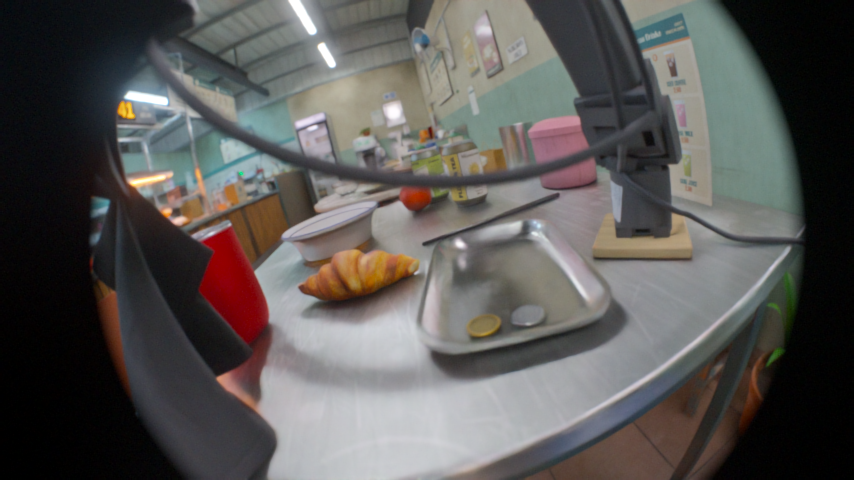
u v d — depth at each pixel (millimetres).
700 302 151
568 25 158
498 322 200
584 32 156
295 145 5393
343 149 5620
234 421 112
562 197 465
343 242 459
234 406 119
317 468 113
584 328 175
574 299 206
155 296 108
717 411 274
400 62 5401
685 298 162
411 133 5809
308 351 222
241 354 178
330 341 231
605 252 246
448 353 189
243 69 4602
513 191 585
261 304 260
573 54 176
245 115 5029
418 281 305
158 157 3741
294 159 78
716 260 183
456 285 275
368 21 4723
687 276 182
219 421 106
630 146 205
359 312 270
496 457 109
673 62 235
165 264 140
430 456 116
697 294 159
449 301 251
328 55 4323
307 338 242
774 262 143
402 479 106
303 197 5187
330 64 5159
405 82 5525
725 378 266
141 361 94
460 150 518
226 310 221
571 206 411
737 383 253
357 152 5493
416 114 5733
